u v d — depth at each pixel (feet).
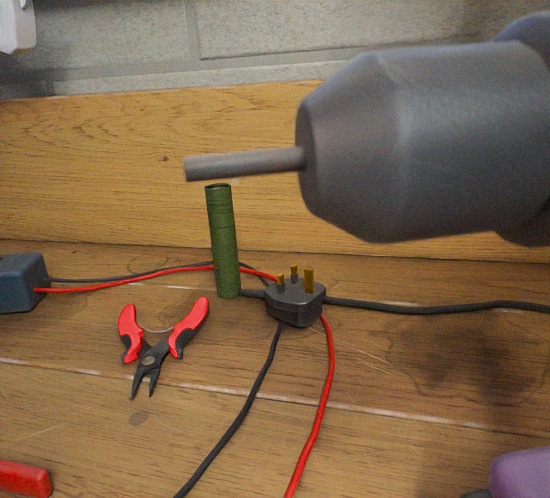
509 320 1.332
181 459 0.942
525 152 0.288
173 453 0.959
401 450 0.925
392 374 1.144
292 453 0.937
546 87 0.289
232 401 1.095
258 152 0.328
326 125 0.297
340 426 0.996
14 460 0.971
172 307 1.548
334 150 0.295
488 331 1.288
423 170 0.282
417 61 0.293
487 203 0.303
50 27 2.041
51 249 2.166
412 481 0.856
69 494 0.882
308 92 1.672
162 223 2.046
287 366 1.204
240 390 1.129
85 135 1.997
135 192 2.028
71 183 2.107
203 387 1.153
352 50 1.736
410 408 1.030
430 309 1.383
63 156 2.067
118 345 1.354
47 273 1.717
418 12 1.627
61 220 2.200
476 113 0.282
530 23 0.323
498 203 0.305
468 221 0.314
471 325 1.322
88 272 1.880
